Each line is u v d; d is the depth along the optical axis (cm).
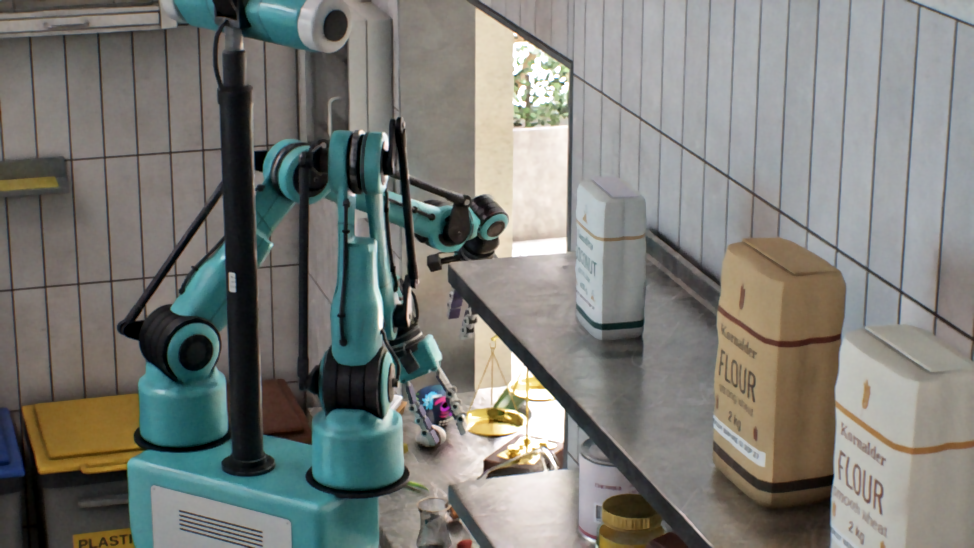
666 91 290.6
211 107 516.2
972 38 211.6
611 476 281.3
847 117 239.3
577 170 328.6
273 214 375.8
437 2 423.3
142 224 519.7
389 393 350.7
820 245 248.9
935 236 222.4
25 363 521.4
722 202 275.5
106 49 504.6
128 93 509.2
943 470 189.0
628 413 242.5
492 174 543.0
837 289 212.7
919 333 196.1
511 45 534.2
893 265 231.9
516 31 350.6
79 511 492.6
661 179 295.3
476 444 424.0
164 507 363.1
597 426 239.8
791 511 217.8
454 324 444.9
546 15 336.2
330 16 328.5
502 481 304.6
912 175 226.0
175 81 511.7
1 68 498.7
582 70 322.4
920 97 222.8
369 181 343.5
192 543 362.2
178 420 366.9
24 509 532.4
